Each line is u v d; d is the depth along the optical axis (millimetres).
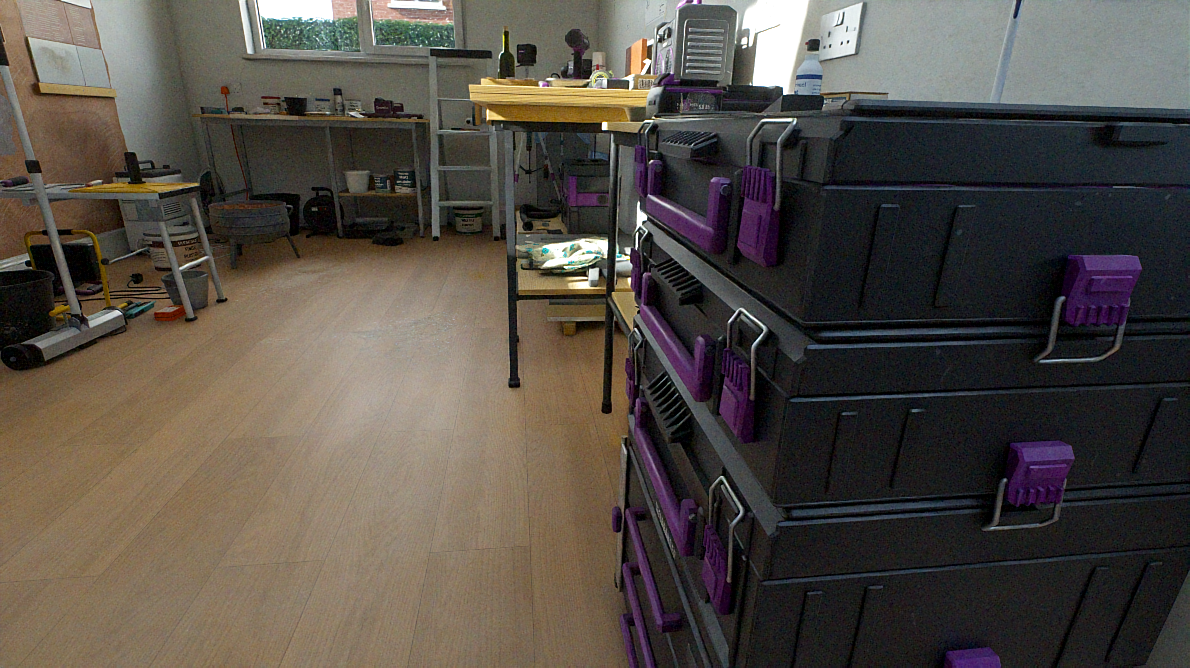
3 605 957
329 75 4093
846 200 324
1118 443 412
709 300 514
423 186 4277
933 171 325
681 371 540
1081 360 376
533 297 1776
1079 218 347
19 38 2672
